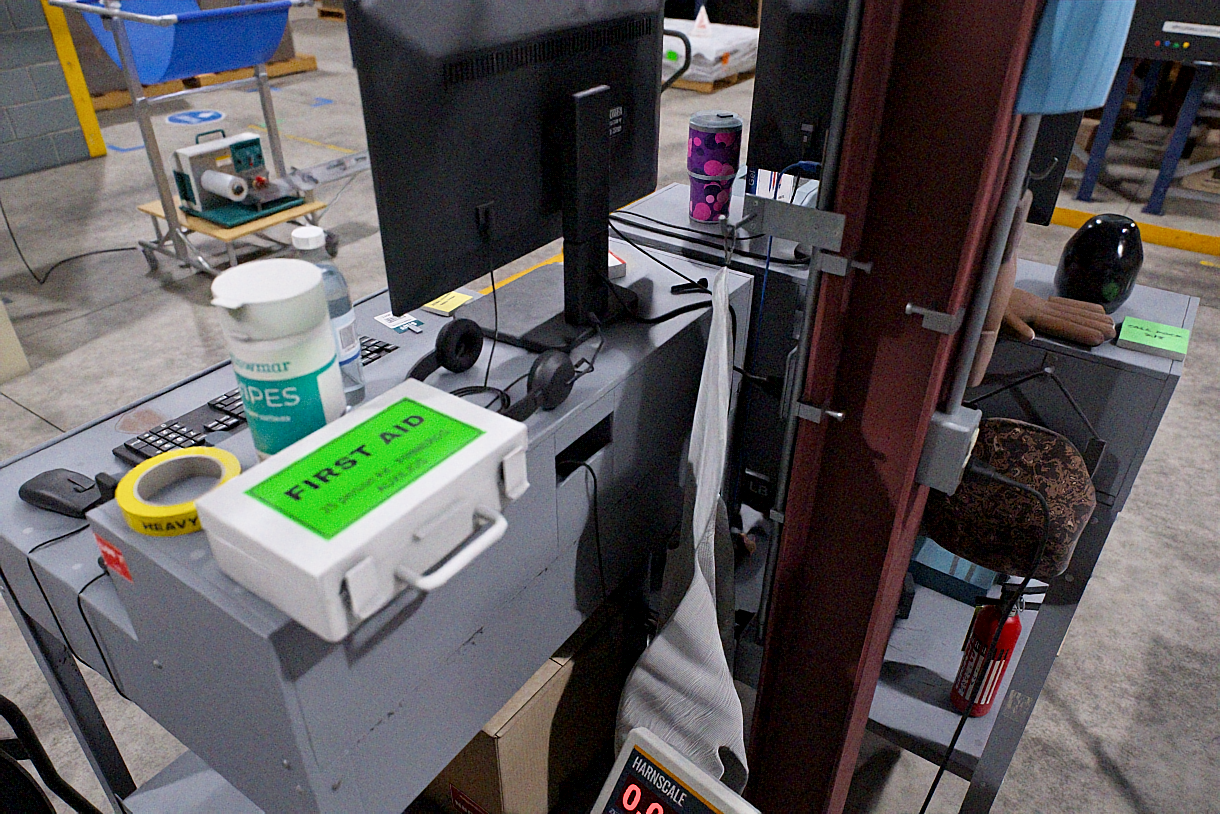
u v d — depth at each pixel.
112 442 1.238
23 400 3.246
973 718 1.632
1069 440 1.164
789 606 1.385
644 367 1.102
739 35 7.819
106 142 6.099
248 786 0.955
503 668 1.059
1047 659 1.342
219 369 1.416
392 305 0.950
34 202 5.051
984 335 1.002
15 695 2.119
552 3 0.973
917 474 1.086
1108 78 0.834
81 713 1.404
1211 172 5.267
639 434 1.152
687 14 8.993
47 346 3.599
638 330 1.154
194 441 1.205
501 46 0.911
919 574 1.918
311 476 0.747
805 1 1.216
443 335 1.014
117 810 1.505
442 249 0.938
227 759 0.955
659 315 1.193
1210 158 5.239
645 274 1.310
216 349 3.597
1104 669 2.230
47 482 1.100
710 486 1.022
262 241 4.598
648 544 1.319
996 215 0.914
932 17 0.893
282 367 0.788
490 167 0.957
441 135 0.880
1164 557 2.593
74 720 1.353
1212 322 3.927
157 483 0.851
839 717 1.446
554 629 1.142
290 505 0.714
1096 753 2.020
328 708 0.790
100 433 1.257
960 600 1.887
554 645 1.158
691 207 1.471
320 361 0.811
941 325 0.953
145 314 3.859
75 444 1.233
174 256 4.097
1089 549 1.221
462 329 1.021
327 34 9.823
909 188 0.984
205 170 3.970
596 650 1.388
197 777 1.508
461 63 0.869
